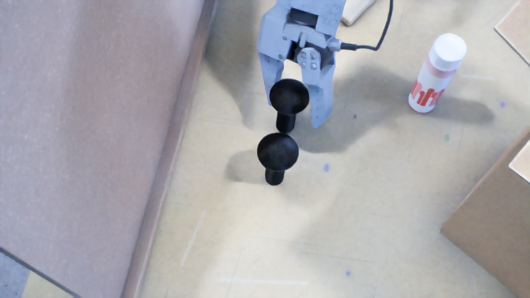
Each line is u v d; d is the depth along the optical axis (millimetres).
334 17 609
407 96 752
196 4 749
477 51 778
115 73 580
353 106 744
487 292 673
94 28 538
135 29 608
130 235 647
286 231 686
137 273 650
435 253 685
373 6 795
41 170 487
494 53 778
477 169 722
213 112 732
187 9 725
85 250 564
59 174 511
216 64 755
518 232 587
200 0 760
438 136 735
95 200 570
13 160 454
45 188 495
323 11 608
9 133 446
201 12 768
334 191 705
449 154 727
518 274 639
